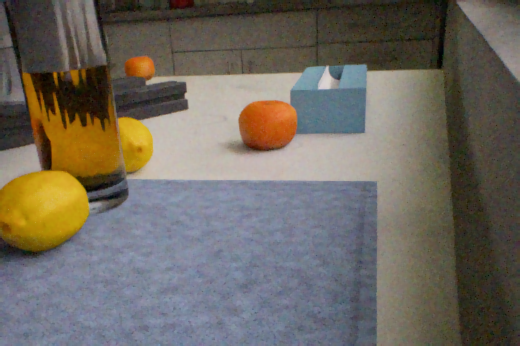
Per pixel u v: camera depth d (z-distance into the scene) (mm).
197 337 261
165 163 557
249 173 506
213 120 732
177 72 2477
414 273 311
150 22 2420
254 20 2269
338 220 379
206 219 398
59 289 315
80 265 343
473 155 498
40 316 289
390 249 342
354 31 2160
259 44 2304
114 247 364
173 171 529
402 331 261
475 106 520
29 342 267
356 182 449
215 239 364
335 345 247
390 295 291
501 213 302
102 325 277
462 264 516
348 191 431
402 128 619
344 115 609
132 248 361
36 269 342
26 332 276
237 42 2331
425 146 546
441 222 374
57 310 294
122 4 2741
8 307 301
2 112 634
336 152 549
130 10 2863
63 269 339
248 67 2319
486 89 434
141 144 506
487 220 360
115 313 287
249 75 1106
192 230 381
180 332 266
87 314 288
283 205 413
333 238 352
